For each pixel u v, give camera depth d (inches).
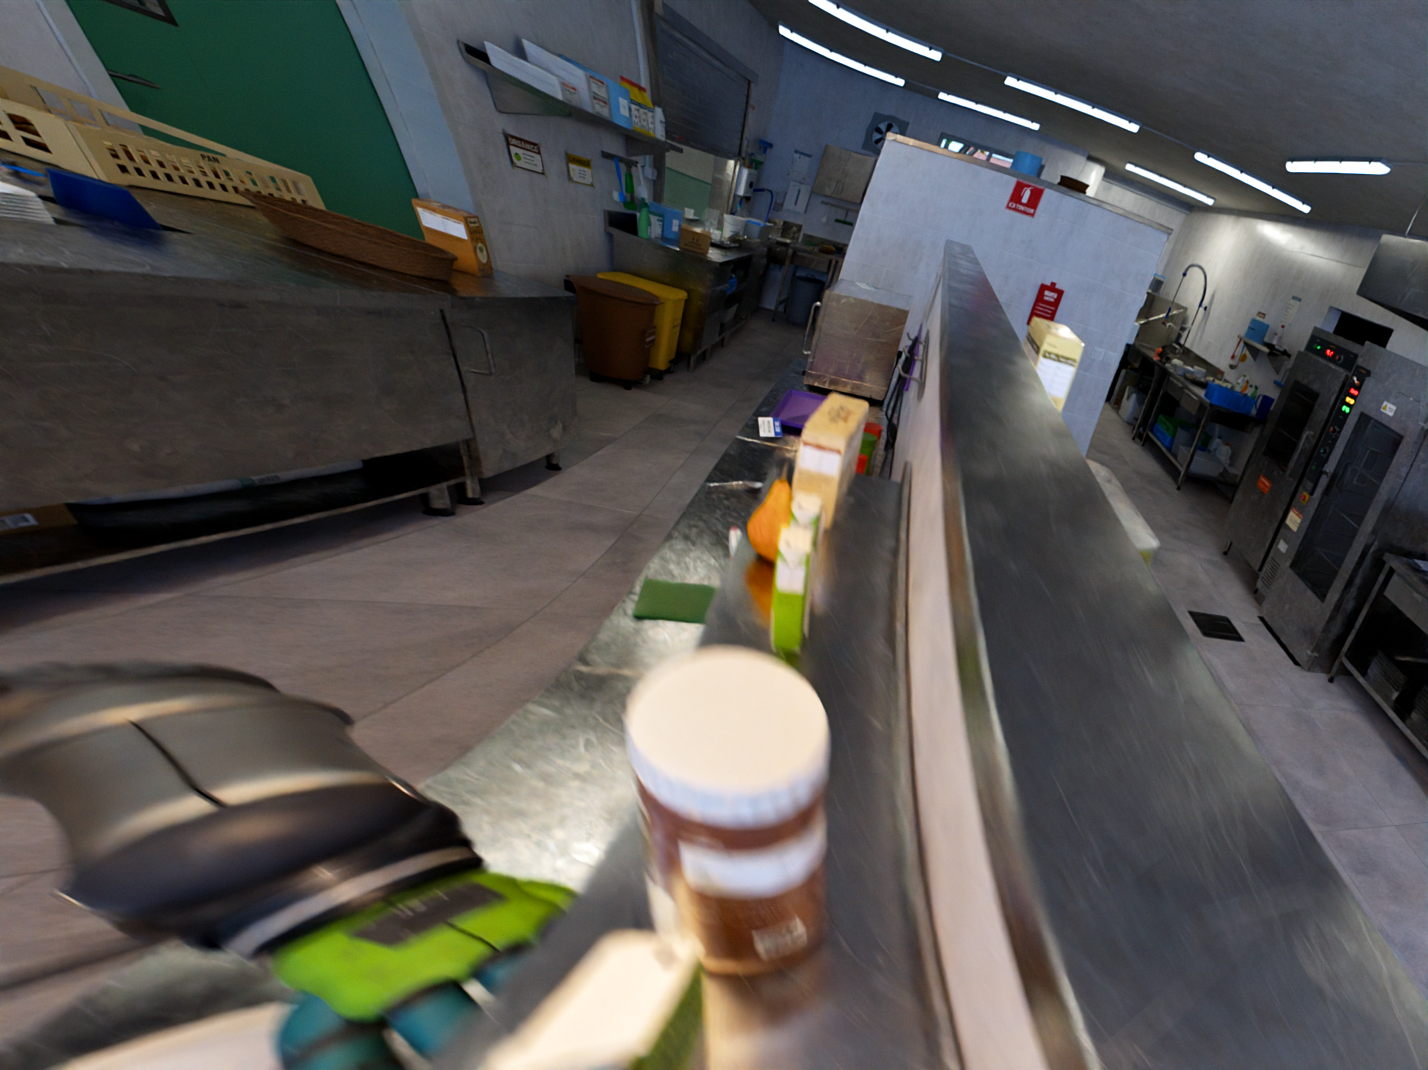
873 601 29.62
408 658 58.68
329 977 13.81
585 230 125.64
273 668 54.90
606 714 31.96
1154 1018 7.18
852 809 19.16
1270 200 257.05
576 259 124.59
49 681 18.34
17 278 48.18
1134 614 16.33
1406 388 154.91
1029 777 10.04
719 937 11.75
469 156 101.53
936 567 21.67
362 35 93.04
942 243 151.21
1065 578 16.42
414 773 50.48
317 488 66.91
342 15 92.20
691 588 45.45
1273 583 181.30
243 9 84.73
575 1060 7.63
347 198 92.96
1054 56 136.43
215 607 58.36
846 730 22.00
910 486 40.08
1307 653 165.11
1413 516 157.21
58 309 50.15
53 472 51.17
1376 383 160.23
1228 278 314.55
